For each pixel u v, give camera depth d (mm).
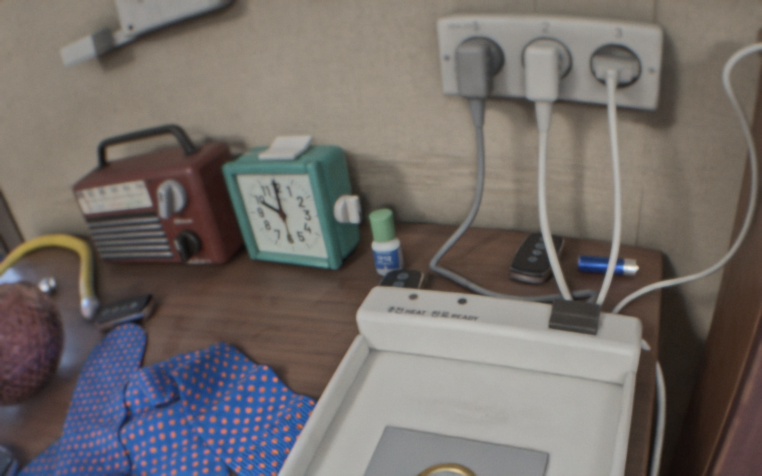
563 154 464
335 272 503
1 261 1482
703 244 495
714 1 309
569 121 436
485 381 381
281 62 434
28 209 640
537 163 478
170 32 408
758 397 324
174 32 408
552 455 343
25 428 420
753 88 358
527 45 368
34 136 526
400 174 520
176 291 516
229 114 490
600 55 352
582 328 349
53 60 429
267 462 371
